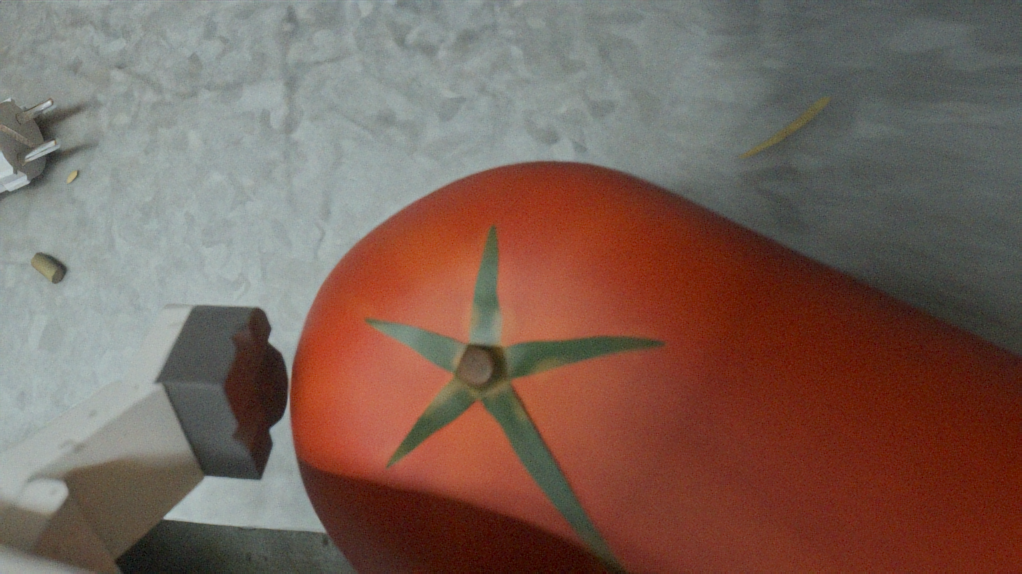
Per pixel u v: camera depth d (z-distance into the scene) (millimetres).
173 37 268
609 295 62
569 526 57
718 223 67
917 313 63
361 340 78
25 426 219
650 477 56
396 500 67
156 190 237
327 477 75
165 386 83
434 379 70
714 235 64
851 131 143
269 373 91
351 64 218
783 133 145
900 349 59
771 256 64
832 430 55
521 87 183
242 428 83
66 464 76
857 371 57
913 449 55
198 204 224
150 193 237
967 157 138
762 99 150
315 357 83
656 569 54
